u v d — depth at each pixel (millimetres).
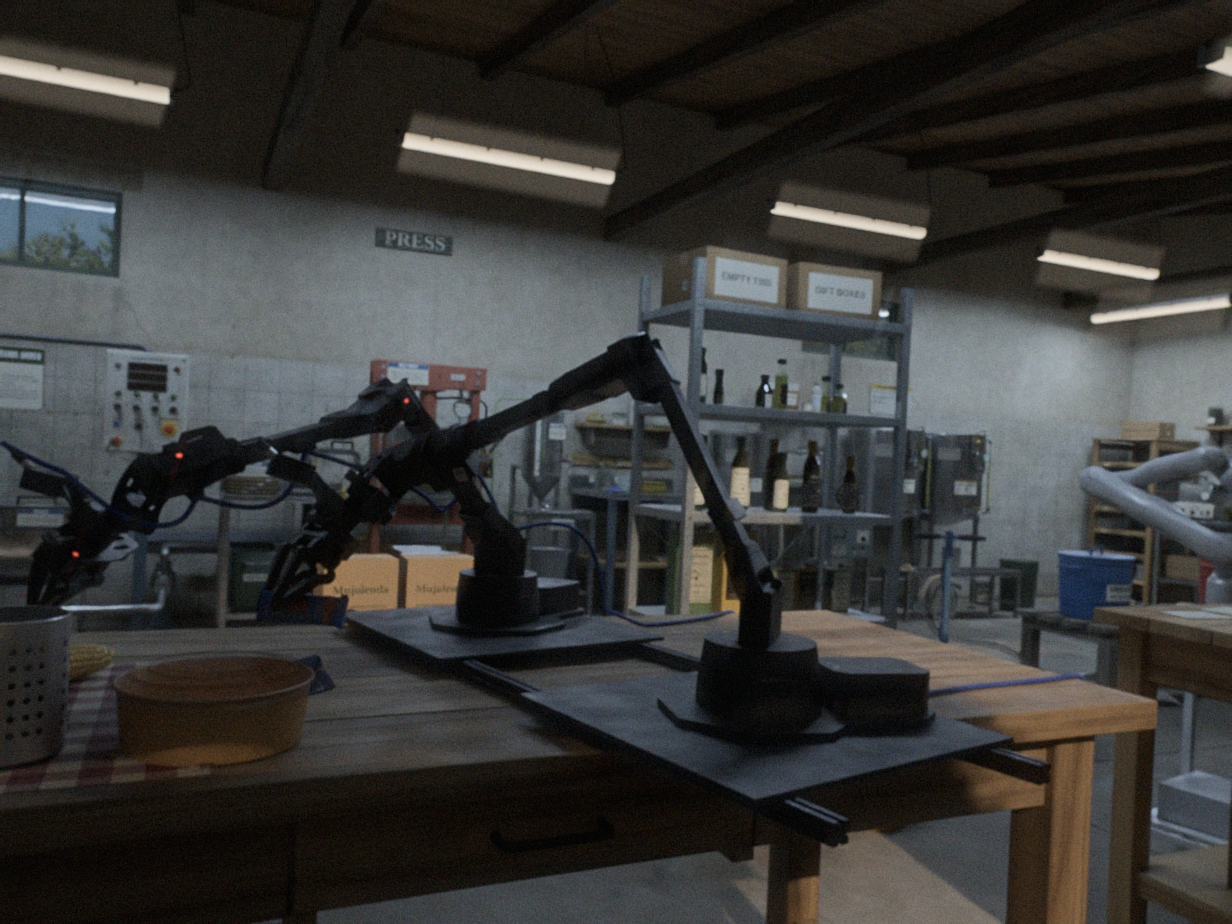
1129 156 7140
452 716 1082
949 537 4783
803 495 3639
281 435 1239
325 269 6083
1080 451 8939
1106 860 2792
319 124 6045
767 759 892
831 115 4472
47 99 5435
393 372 5598
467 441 1132
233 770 875
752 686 986
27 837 772
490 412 6557
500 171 6542
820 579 4087
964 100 6183
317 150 6044
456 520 5782
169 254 5710
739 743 938
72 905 835
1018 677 1438
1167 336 8888
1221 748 4040
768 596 1004
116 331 5606
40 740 862
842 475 7812
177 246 5727
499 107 6525
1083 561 4641
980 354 8397
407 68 6263
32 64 4299
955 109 6236
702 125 7186
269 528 5984
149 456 1135
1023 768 953
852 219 6195
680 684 1171
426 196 6337
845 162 7740
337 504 1137
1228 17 4342
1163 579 8160
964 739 992
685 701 1055
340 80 6091
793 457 7607
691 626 1735
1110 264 7190
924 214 8091
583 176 5437
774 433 7526
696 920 2301
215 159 5802
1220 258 8469
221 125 5812
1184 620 2121
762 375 3590
